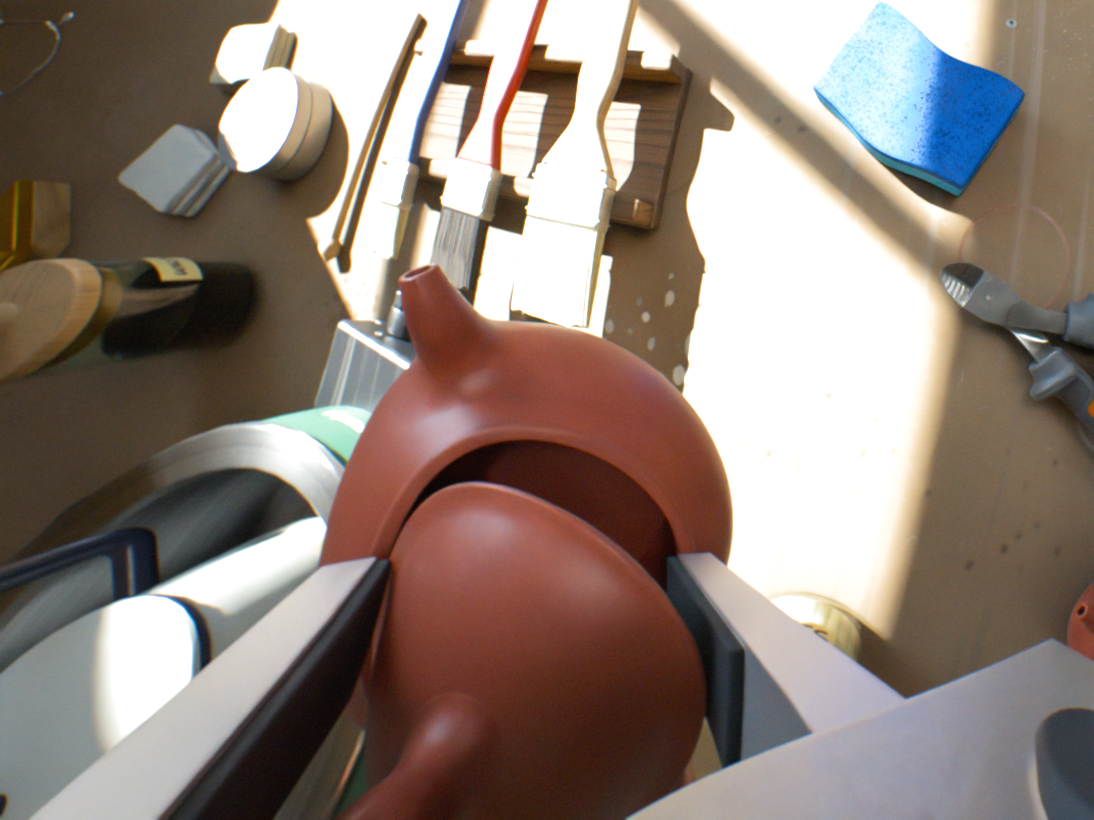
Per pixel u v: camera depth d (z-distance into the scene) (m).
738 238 0.338
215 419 0.350
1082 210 0.318
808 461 0.302
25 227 0.400
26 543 0.343
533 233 0.305
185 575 0.199
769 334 0.322
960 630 0.264
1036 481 0.284
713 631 0.059
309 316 0.363
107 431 0.359
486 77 0.379
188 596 0.189
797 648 0.054
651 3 0.385
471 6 0.411
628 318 0.334
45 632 0.215
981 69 0.318
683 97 0.357
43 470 0.357
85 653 0.181
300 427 0.218
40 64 0.475
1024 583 0.268
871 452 0.299
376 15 0.430
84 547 0.195
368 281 0.363
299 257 0.378
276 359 0.357
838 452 0.301
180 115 0.439
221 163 0.407
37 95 0.464
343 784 0.173
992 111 0.311
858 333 0.317
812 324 0.321
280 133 0.366
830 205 0.337
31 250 0.399
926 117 0.314
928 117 0.314
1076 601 0.260
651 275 0.339
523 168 0.356
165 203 0.391
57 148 0.443
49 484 0.353
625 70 0.343
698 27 0.376
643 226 0.337
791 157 0.346
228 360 0.362
